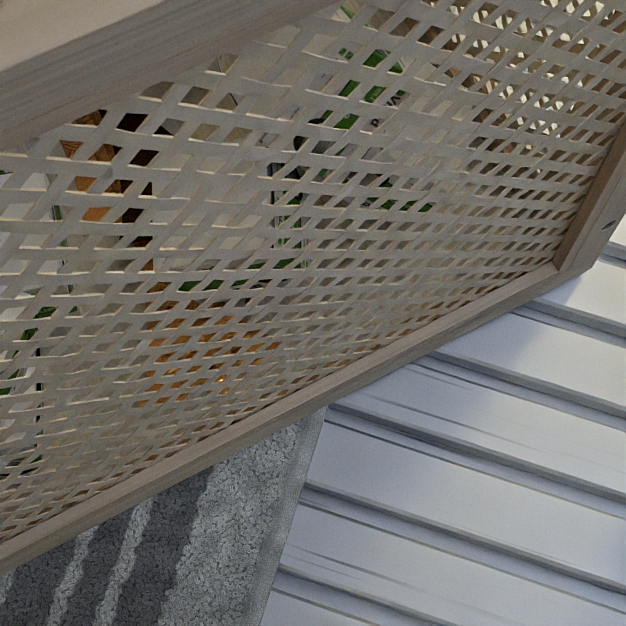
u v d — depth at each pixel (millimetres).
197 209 276
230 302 339
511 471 488
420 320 473
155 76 208
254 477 468
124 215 492
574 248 458
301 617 454
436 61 272
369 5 235
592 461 477
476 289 463
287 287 353
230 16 204
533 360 492
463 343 494
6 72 186
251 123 253
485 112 506
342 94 426
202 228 286
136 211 494
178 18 196
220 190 445
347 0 539
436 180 461
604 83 395
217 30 205
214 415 470
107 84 203
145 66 204
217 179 268
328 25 234
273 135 426
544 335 496
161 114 231
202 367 378
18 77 189
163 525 461
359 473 474
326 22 232
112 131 228
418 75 465
